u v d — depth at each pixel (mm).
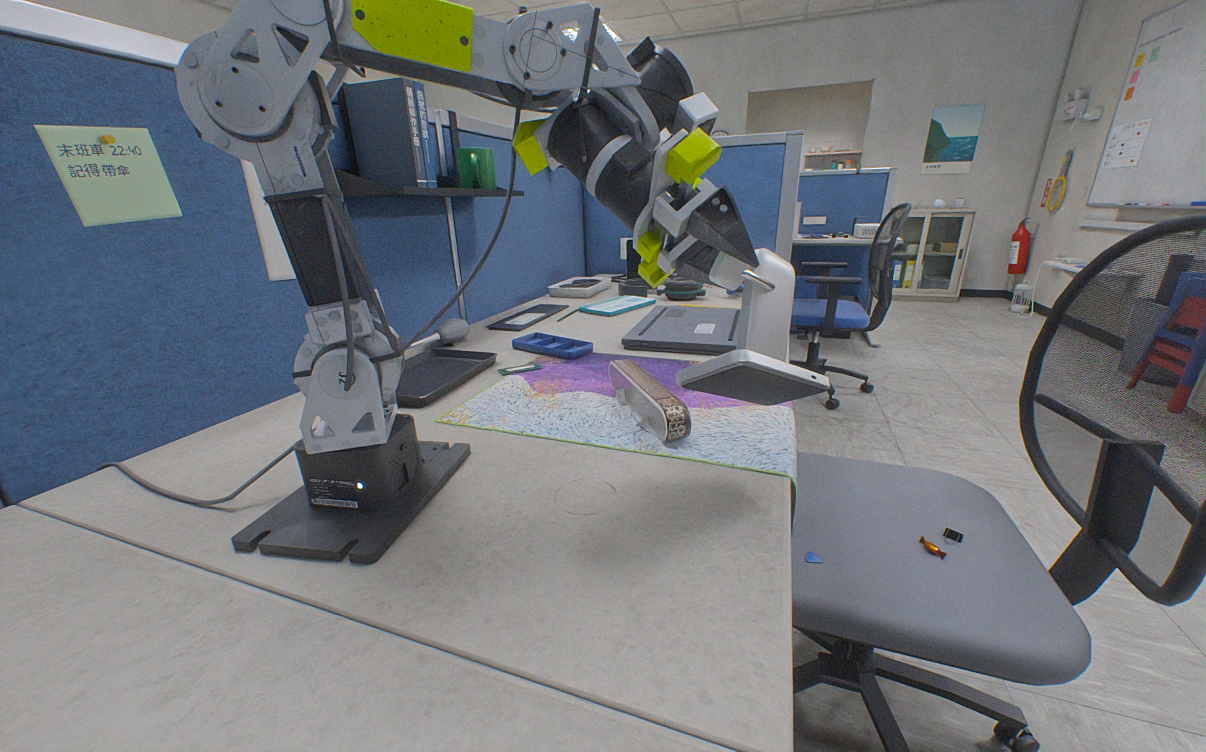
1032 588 684
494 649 291
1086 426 740
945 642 621
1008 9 4147
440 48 330
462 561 364
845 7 4361
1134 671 1043
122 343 565
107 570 364
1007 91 4323
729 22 4657
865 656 909
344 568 360
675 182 366
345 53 340
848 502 894
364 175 843
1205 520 497
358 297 374
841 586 696
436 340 909
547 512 420
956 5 4249
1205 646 1096
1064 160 3959
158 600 334
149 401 595
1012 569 719
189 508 438
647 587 335
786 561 356
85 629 312
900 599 671
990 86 4351
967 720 954
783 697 259
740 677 270
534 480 469
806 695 1010
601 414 611
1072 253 3784
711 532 389
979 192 4632
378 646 295
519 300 1426
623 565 356
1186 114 2801
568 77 352
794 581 708
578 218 1775
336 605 326
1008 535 792
